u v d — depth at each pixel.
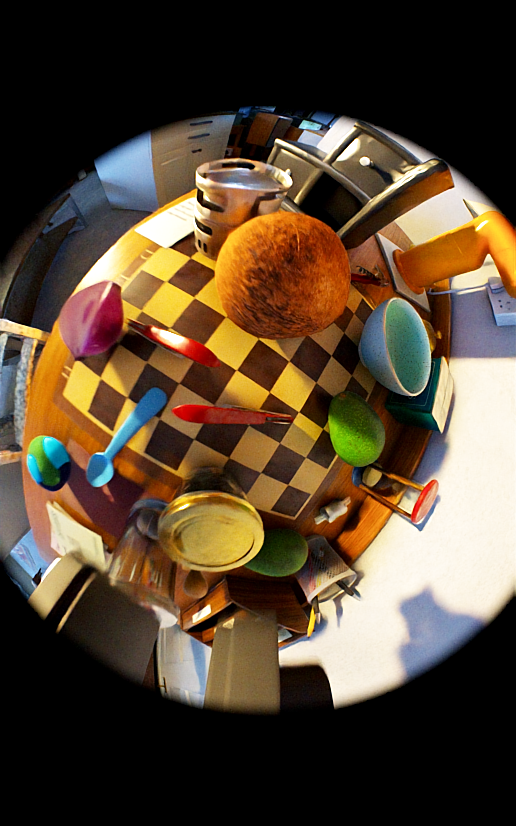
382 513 0.227
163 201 0.473
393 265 0.229
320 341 0.206
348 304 0.213
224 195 0.065
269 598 0.191
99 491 0.143
